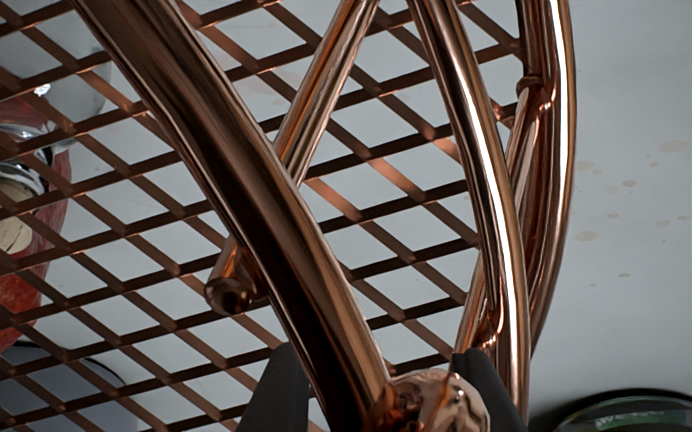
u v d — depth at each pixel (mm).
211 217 493
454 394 113
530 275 217
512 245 159
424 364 231
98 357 553
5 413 250
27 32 215
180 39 101
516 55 204
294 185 107
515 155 191
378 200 488
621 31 432
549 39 198
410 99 452
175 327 235
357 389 111
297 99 127
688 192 487
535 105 201
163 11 100
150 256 229
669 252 511
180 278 230
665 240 506
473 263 514
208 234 226
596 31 432
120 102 218
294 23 208
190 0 421
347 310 109
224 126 102
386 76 445
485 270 161
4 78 219
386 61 440
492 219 157
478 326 164
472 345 161
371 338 111
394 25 205
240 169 103
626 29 431
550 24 197
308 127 123
